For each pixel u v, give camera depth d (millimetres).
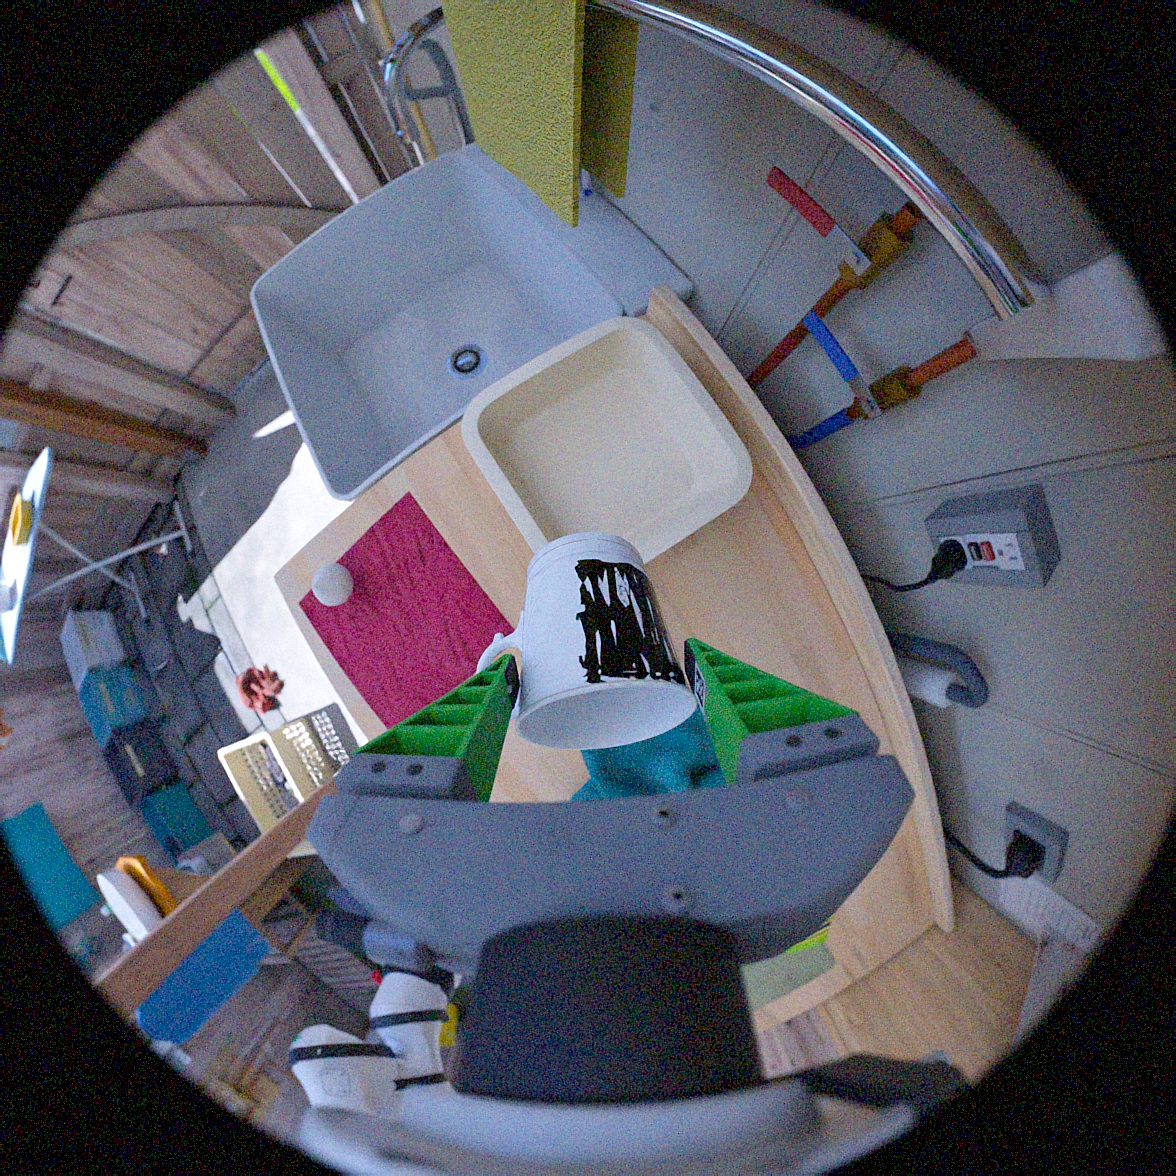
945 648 344
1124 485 102
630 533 416
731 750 108
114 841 886
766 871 57
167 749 1401
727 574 424
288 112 394
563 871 64
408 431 761
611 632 161
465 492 420
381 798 83
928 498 323
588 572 184
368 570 424
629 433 412
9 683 591
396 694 431
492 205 507
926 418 271
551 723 201
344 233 474
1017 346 89
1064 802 214
